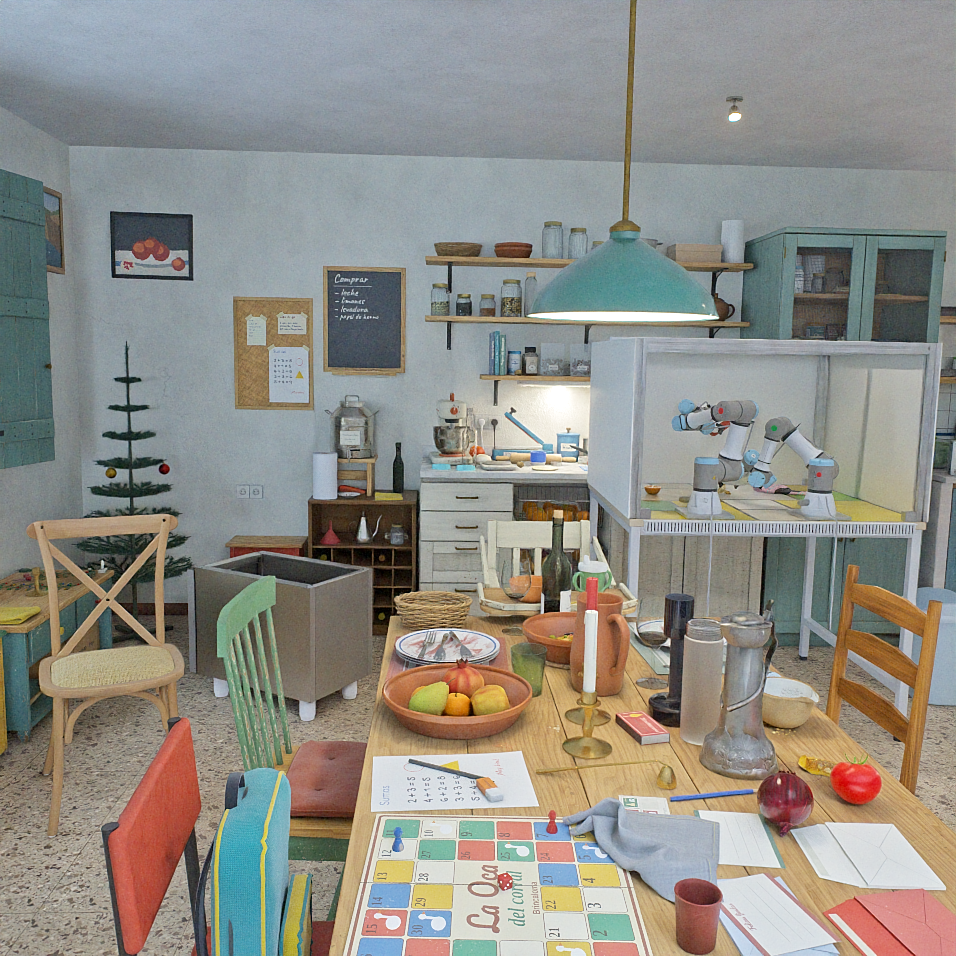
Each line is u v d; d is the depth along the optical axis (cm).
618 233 156.7
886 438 364.4
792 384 425.0
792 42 295.5
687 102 365.5
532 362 470.5
